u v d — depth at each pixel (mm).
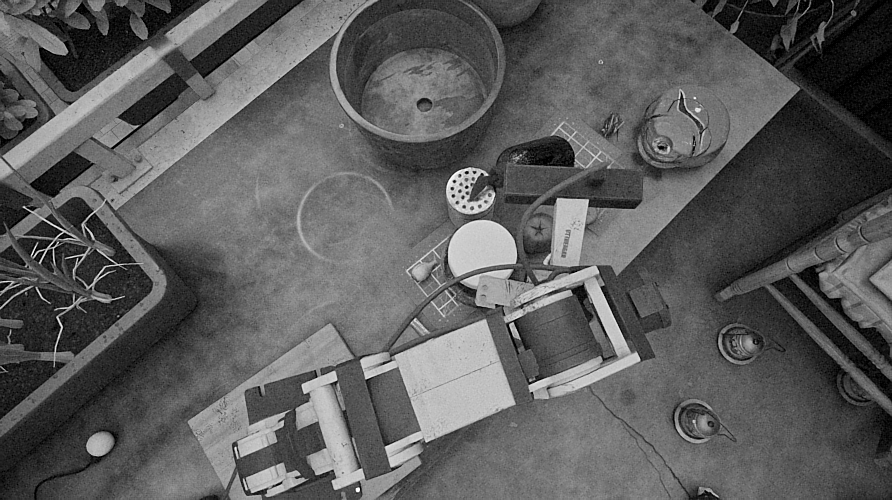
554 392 398
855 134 1632
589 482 1452
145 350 768
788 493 1443
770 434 1479
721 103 796
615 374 1520
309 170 842
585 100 868
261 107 868
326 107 868
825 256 1149
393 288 796
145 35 792
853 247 1089
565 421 1490
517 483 1452
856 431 1480
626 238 812
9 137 768
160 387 763
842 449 1469
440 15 802
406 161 803
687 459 1464
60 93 781
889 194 1396
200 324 784
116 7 841
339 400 432
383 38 828
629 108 864
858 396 1460
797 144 1686
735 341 1468
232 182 837
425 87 864
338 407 393
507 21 874
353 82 812
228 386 763
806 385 1510
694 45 891
